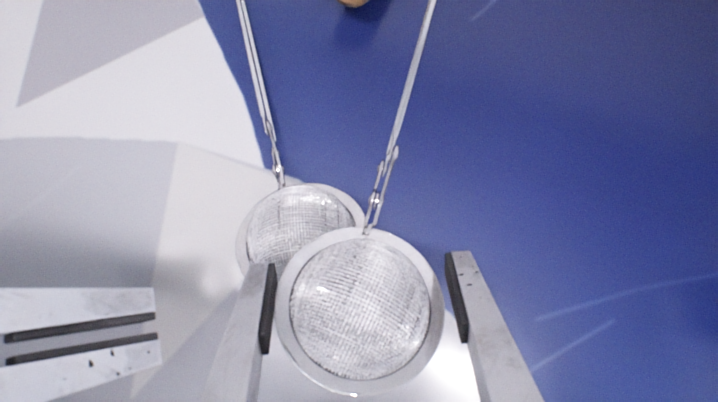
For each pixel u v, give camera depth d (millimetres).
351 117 305
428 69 309
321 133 303
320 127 304
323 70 309
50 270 293
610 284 292
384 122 304
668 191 299
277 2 314
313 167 301
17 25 313
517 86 307
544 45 311
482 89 307
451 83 307
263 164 301
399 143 303
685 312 289
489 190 299
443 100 306
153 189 299
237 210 297
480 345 162
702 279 292
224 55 310
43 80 308
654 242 295
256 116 305
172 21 313
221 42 311
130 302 149
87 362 139
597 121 304
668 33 312
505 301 290
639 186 299
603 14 313
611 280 292
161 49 310
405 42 311
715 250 294
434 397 283
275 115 305
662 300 290
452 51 310
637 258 293
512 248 294
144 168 301
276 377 285
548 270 293
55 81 308
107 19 313
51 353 135
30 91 307
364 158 301
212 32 312
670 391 284
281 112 305
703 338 288
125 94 307
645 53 310
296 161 301
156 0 315
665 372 285
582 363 286
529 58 309
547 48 310
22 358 131
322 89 307
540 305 290
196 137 303
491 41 311
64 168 301
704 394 283
